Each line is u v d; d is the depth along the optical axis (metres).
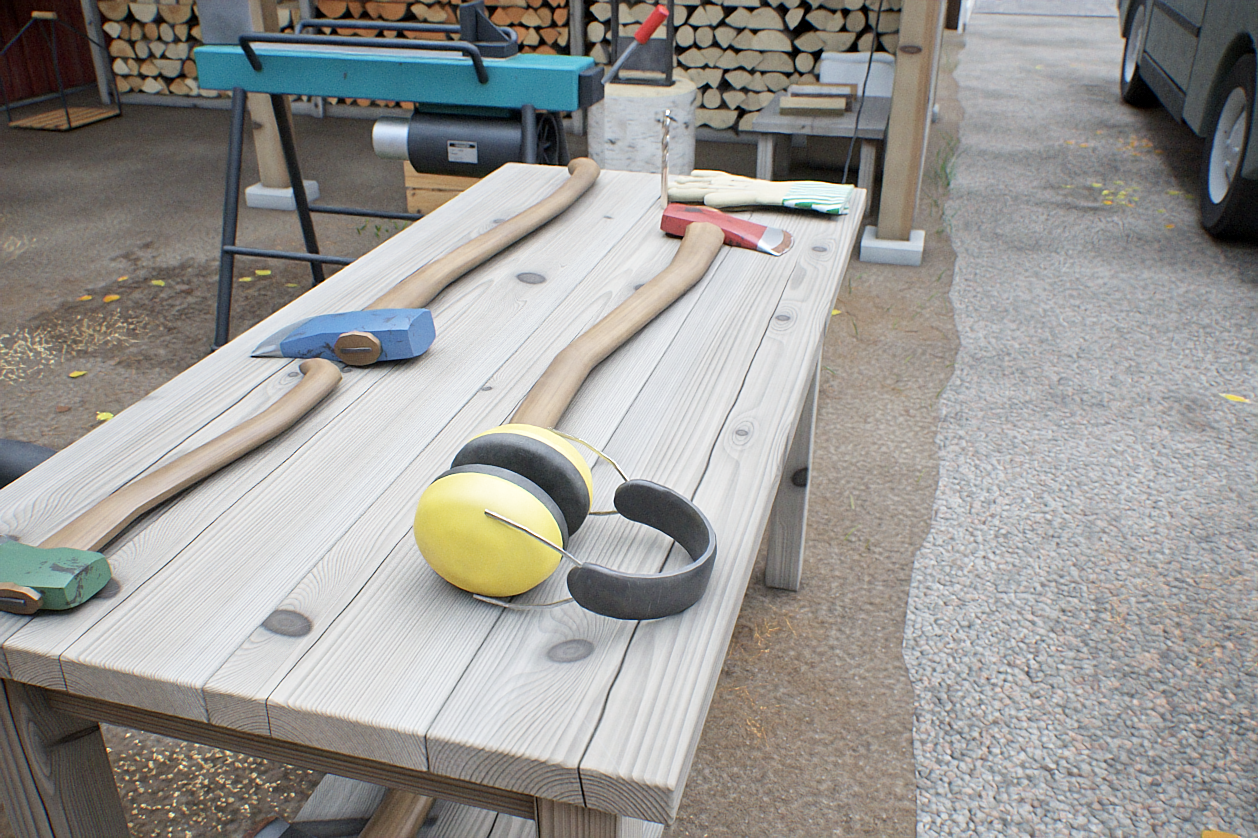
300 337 1.031
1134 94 5.372
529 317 1.134
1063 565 1.880
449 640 0.663
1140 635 1.710
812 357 1.048
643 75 3.797
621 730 0.594
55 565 0.690
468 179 3.649
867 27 4.707
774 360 1.038
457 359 1.038
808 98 3.753
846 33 4.395
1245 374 2.587
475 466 0.688
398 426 0.914
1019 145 4.693
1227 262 3.317
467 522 0.662
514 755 0.580
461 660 0.646
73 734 0.796
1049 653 1.670
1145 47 4.999
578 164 1.596
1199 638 1.703
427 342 1.034
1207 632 1.717
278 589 0.709
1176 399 2.465
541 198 1.537
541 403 0.892
